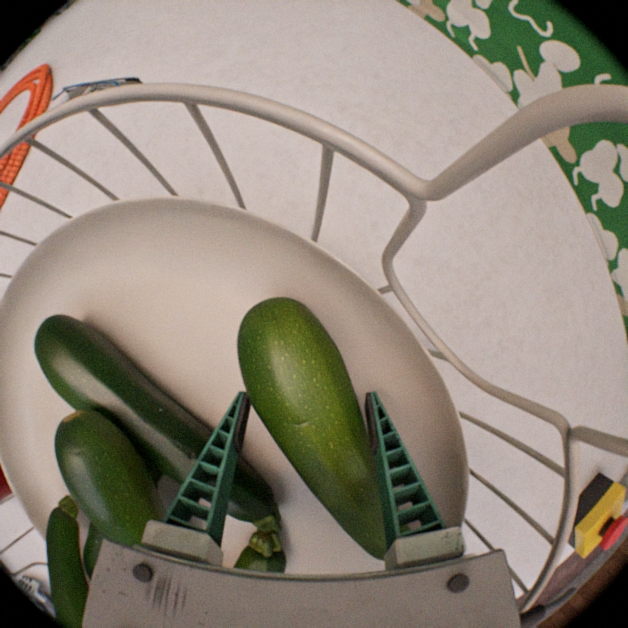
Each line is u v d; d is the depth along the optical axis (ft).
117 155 0.593
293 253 0.517
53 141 0.588
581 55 0.242
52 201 0.595
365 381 0.591
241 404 0.480
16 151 0.551
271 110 0.170
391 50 0.584
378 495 0.481
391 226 0.600
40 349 0.414
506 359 0.608
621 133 0.302
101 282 0.586
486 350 0.607
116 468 0.351
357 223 0.600
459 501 0.476
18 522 0.632
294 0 0.576
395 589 0.177
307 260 0.514
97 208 0.436
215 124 0.592
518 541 0.626
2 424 0.502
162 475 0.559
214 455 0.403
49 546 0.396
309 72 0.588
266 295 0.587
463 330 0.606
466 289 0.604
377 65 0.587
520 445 0.293
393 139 0.594
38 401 0.598
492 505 0.620
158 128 0.591
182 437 0.487
